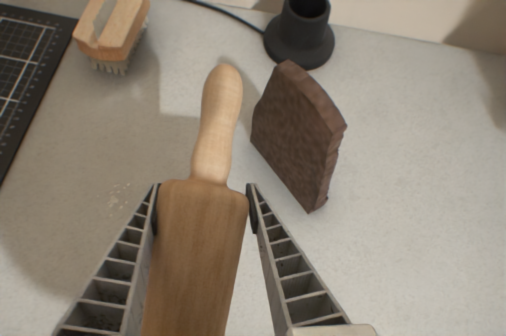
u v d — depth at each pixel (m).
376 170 0.313
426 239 0.295
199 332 0.136
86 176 0.296
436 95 0.343
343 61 0.350
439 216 0.302
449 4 0.354
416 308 0.276
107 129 0.312
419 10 0.365
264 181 0.304
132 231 0.123
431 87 0.345
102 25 0.302
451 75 0.351
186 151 0.309
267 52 0.346
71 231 0.281
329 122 0.204
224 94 0.128
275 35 0.339
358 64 0.350
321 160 0.230
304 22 0.308
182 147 0.310
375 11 0.374
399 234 0.295
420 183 0.311
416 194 0.307
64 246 0.277
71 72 0.329
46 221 0.282
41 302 0.262
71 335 0.088
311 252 0.286
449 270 0.287
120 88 0.326
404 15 0.372
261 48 0.350
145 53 0.340
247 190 0.153
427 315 0.274
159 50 0.342
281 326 0.097
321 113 0.204
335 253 0.287
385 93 0.340
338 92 0.338
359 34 0.362
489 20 0.362
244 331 0.263
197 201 0.123
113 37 0.296
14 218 0.282
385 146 0.321
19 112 0.309
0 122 0.305
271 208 0.139
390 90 0.342
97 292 0.105
